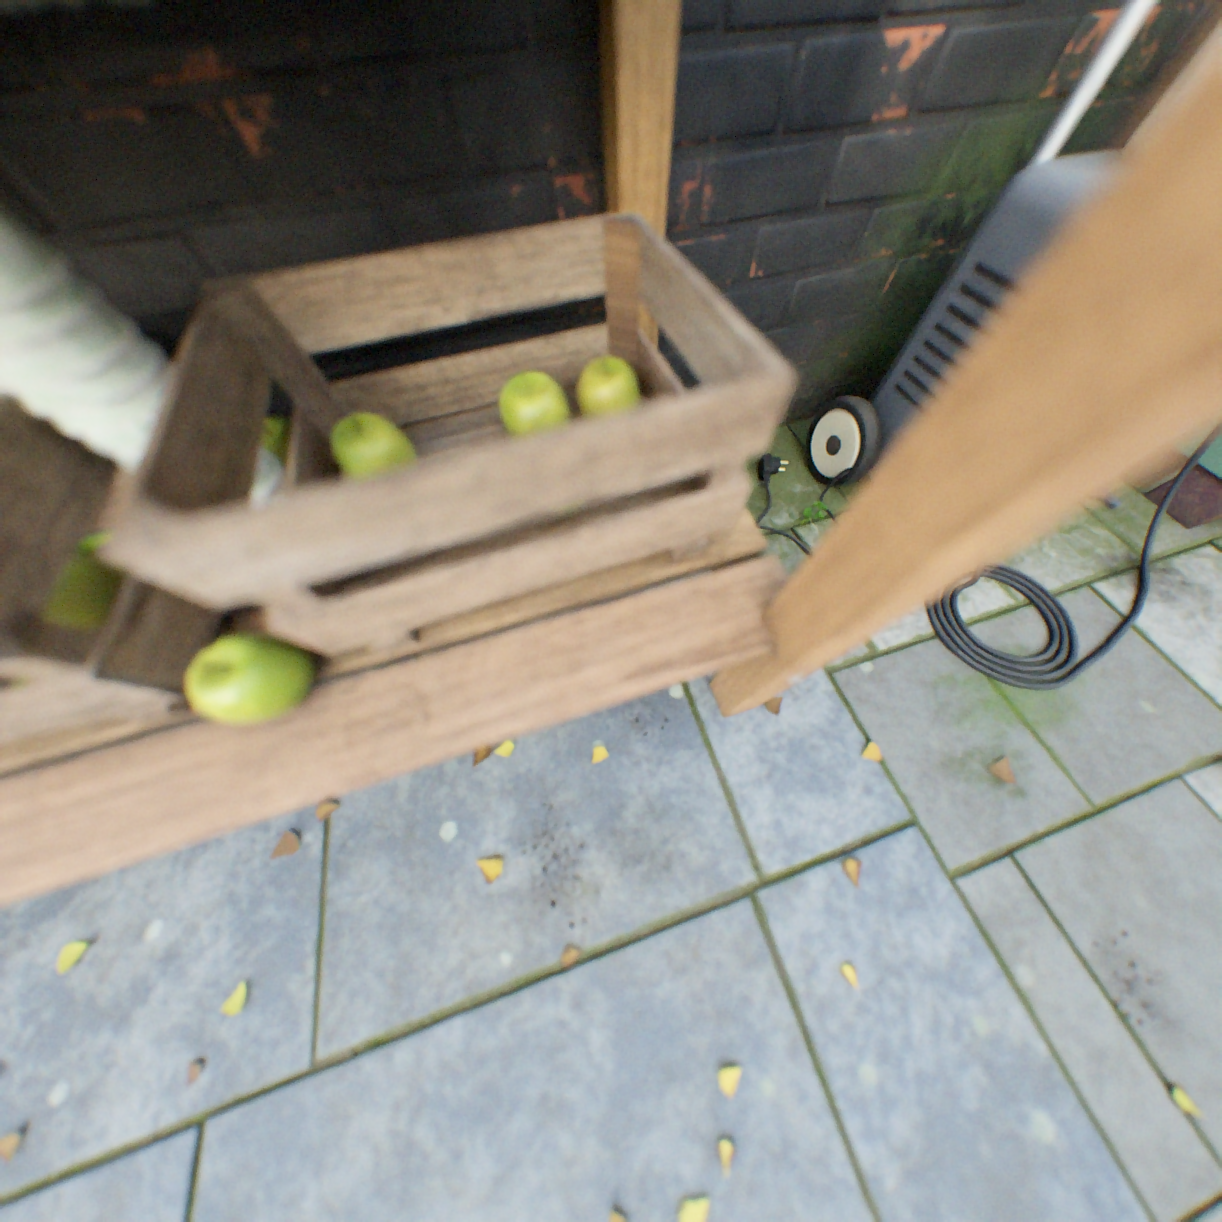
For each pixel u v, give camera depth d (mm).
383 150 366
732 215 497
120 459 265
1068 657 582
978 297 465
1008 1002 406
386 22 312
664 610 353
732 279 566
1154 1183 348
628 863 475
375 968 432
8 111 296
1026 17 426
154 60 295
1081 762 517
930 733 539
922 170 520
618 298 396
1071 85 490
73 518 250
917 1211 344
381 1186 357
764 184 479
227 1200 355
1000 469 136
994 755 523
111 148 322
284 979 429
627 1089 383
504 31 332
